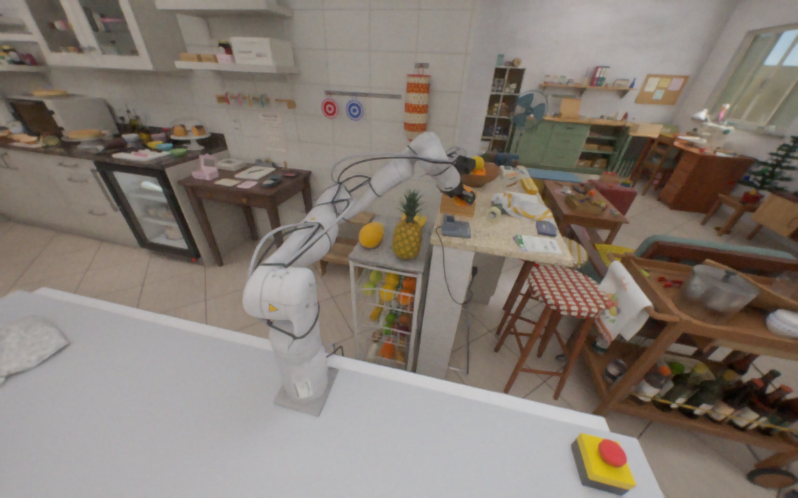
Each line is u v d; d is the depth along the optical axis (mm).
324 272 2343
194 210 2083
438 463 523
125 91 2320
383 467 514
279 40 1686
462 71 1661
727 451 1328
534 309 2090
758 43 3704
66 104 2150
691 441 1359
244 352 708
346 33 1708
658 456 1299
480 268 1956
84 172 2119
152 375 647
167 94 2236
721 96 4092
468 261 1012
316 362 549
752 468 1273
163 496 469
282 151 2239
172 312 1930
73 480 482
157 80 2193
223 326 1844
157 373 652
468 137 1845
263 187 1904
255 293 433
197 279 2233
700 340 1007
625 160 4921
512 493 489
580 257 1459
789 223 2560
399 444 547
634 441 568
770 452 1331
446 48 1622
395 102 1843
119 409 582
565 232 2842
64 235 2706
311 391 577
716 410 1180
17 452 513
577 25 4493
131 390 616
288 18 1744
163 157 2002
